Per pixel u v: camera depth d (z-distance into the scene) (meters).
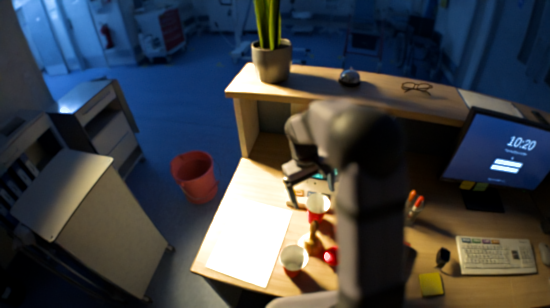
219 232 0.830
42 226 0.702
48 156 1.589
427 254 0.691
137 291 1.171
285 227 0.829
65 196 0.815
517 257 0.574
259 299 1.289
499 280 0.553
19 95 1.327
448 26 2.915
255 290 0.676
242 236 0.813
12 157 1.026
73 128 1.479
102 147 1.660
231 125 2.564
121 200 1.055
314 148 0.582
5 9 1.002
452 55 2.860
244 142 1.042
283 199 0.922
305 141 0.449
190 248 1.558
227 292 1.063
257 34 5.068
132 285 1.131
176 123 2.670
